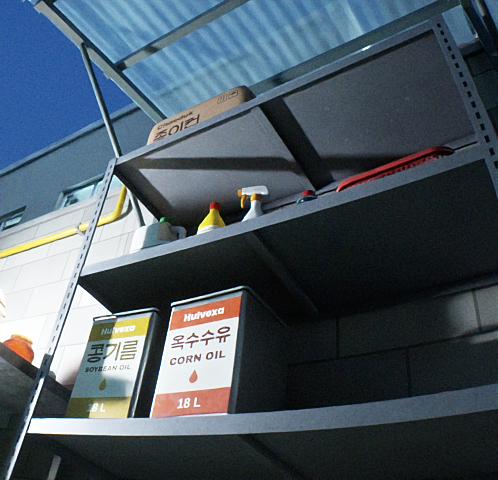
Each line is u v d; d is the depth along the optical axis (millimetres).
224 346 1206
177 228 1840
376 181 1122
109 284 1770
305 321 1533
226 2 2154
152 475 1471
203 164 1969
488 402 664
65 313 1637
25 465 1959
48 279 2793
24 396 1986
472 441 806
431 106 1480
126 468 1490
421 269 1263
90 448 1435
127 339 1472
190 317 1356
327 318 1483
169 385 1251
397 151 1638
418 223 1161
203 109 2059
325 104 1615
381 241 1243
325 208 1186
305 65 2294
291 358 1500
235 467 1217
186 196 2120
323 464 1056
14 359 1748
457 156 994
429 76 1416
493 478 879
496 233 1095
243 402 1106
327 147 1728
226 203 2076
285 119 1708
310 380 1405
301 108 1657
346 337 1412
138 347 1423
